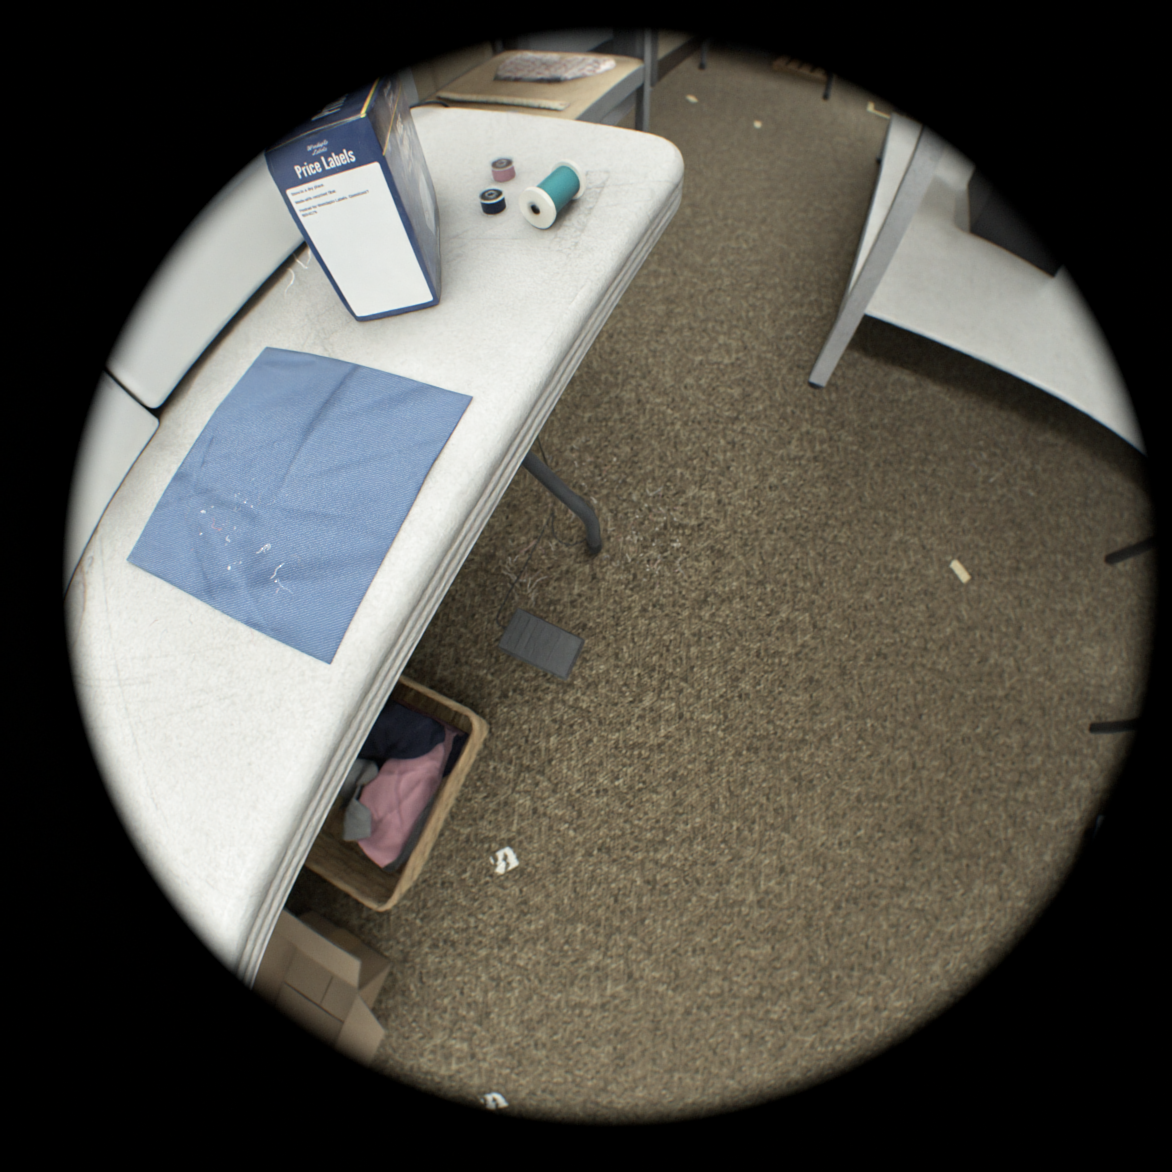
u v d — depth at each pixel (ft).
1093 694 2.931
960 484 3.487
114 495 0.814
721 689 3.037
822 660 3.081
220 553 0.761
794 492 3.483
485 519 0.902
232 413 0.858
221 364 0.908
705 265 4.281
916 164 2.039
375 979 2.318
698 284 4.196
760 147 5.006
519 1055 2.360
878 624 3.149
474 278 0.956
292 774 0.648
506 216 1.024
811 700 3.001
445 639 3.178
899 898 2.595
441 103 1.242
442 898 2.664
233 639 0.713
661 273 4.251
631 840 2.761
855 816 2.765
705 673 3.072
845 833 2.735
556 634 3.052
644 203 1.032
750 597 3.230
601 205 1.029
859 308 2.981
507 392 0.853
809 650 3.105
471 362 0.879
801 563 3.302
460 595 3.277
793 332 3.991
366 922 2.613
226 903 0.583
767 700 3.008
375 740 2.691
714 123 5.206
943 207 3.540
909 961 2.464
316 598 0.731
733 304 4.107
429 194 0.936
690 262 4.297
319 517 0.778
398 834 2.560
